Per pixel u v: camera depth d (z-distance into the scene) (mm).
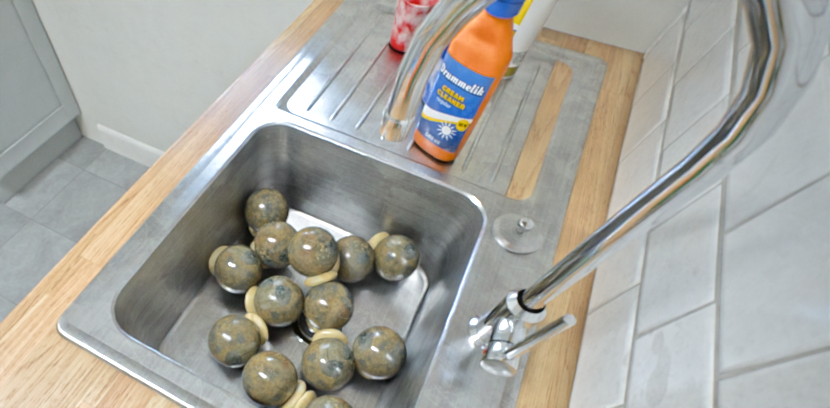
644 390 351
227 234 696
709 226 377
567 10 763
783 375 257
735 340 297
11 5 1349
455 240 634
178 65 1306
